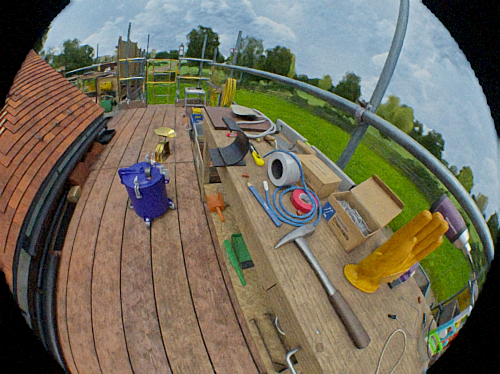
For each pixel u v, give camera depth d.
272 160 0.480
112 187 1.260
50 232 0.673
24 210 0.395
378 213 0.361
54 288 0.453
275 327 0.603
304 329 0.205
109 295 0.649
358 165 10.211
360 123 0.524
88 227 0.905
